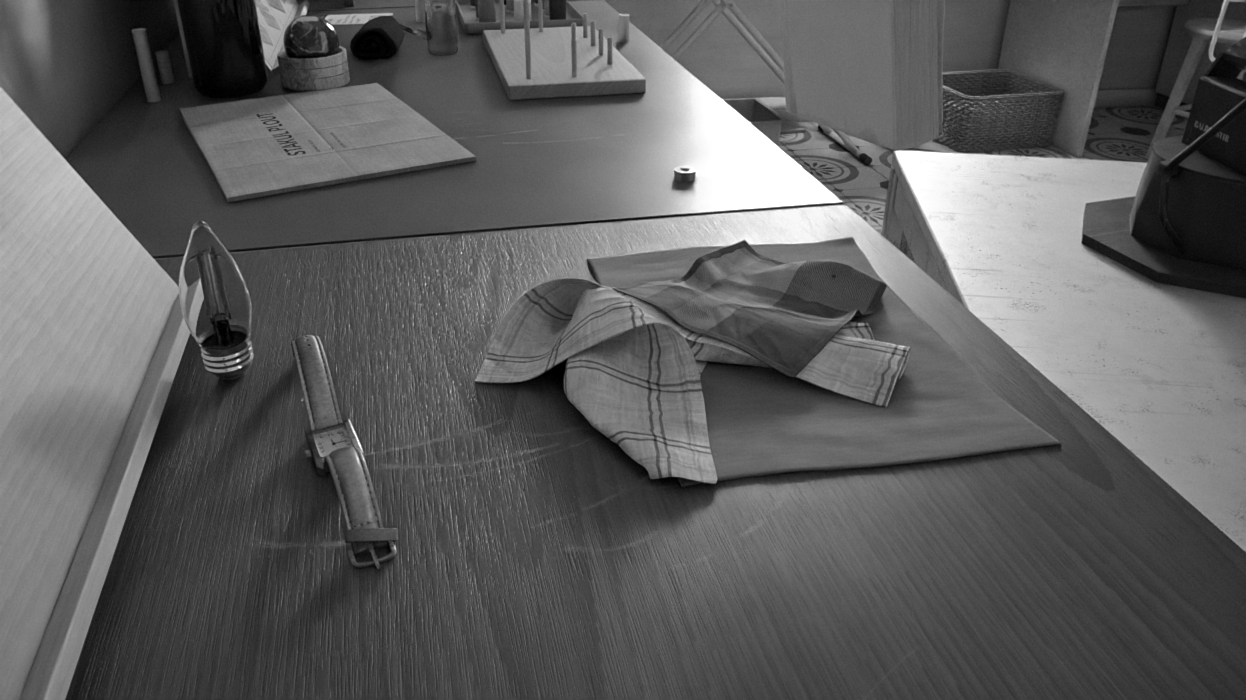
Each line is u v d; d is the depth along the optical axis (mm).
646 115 966
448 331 566
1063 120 3339
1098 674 342
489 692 335
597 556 397
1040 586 381
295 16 1363
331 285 619
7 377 395
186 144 880
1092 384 627
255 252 664
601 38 1122
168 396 501
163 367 493
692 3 3329
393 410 491
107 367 469
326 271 638
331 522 414
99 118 1023
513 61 1101
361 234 693
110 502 398
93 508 401
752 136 907
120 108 989
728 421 482
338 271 638
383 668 343
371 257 658
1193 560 394
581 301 543
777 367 510
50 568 360
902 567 391
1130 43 3776
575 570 389
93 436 429
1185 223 774
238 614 365
